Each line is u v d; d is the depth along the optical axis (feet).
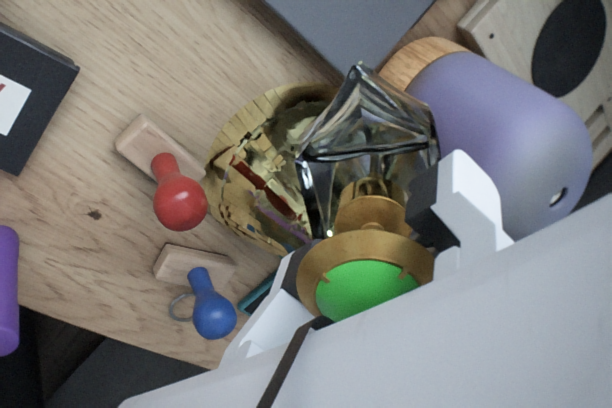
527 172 0.766
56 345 4.707
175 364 3.309
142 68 0.964
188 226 0.891
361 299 0.375
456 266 0.275
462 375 0.191
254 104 1.059
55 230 1.099
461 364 0.195
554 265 0.183
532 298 0.184
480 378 0.182
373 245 0.371
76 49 0.909
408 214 0.368
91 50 0.918
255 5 0.960
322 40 0.954
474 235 0.279
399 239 0.366
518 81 0.869
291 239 0.955
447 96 0.915
